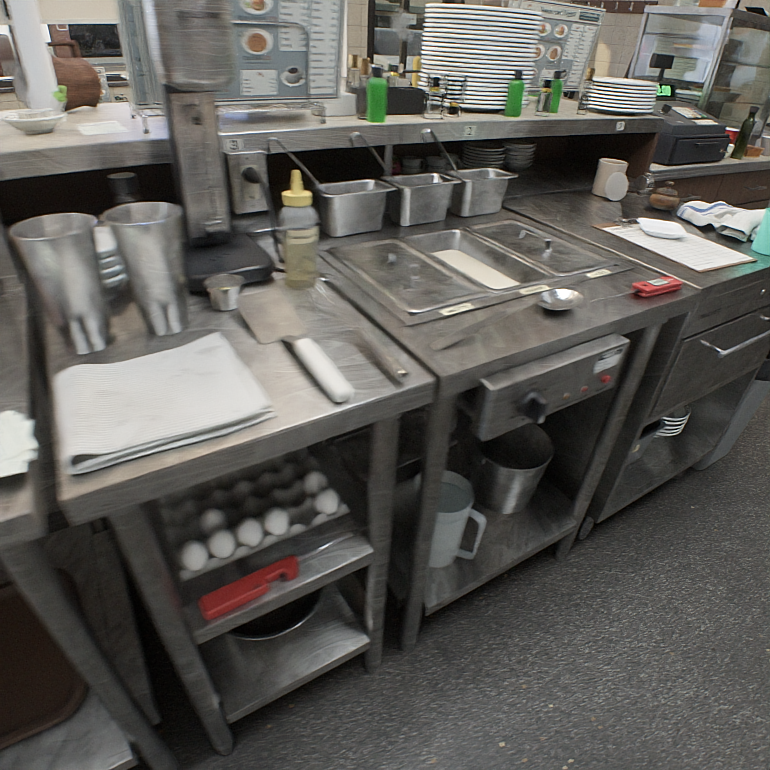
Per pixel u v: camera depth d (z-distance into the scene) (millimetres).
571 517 1371
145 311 719
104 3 3127
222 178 890
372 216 1127
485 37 1281
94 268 649
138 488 523
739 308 1146
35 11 965
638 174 1764
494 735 1094
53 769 803
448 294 888
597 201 1483
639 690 1179
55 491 1208
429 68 1445
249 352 717
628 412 1219
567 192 1551
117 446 525
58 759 816
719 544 1545
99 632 1007
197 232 917
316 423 609
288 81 1062
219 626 764
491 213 1313
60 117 968
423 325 803
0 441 516
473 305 860
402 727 1102
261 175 1027
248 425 585
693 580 1436
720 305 1079
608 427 1178
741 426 1763
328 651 1042
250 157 996
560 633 1297
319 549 858
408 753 1059
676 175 1842
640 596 1391
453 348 749
